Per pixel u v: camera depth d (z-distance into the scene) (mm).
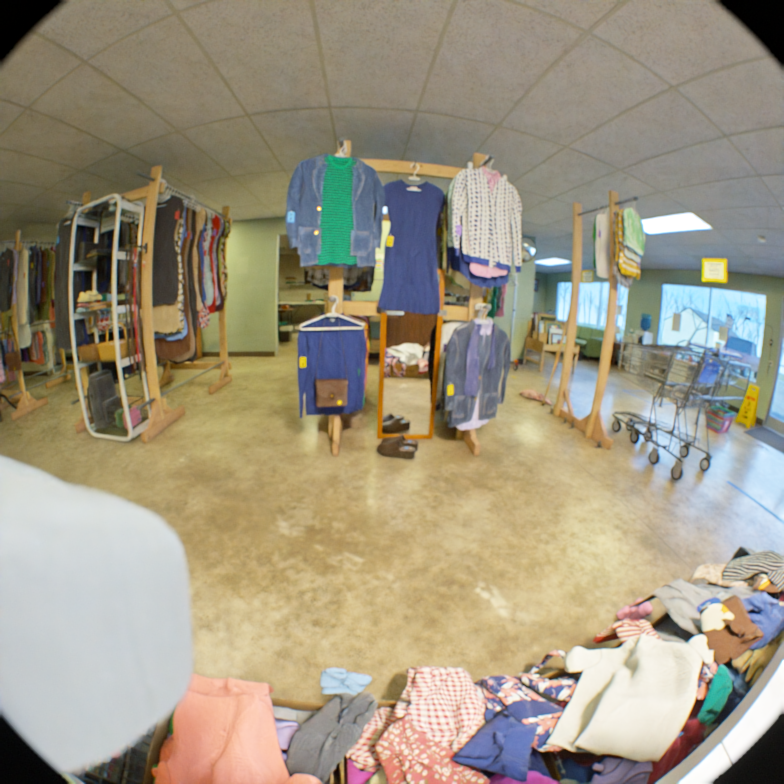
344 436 2344
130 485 1391
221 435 2191
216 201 3381
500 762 225
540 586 996
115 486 1342
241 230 4596
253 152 2163
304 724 370
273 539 1235
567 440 2362
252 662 651
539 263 7854
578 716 300
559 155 1910
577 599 895
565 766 213
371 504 1556
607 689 321
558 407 2897
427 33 818
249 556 1111
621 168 1753
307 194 1576
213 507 1380
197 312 2601
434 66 1101
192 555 1040
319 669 673
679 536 1081
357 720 390
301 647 744
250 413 2671
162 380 3297
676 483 1570
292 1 535
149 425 1980
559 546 1209
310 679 633
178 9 341
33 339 2396
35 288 1872
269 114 1571
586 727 246
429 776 227
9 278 1365
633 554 1060
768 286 2165
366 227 1768
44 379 3252
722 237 2024
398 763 265
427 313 2059
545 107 1300
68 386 3010
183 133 1533
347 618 883
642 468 1832
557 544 1224
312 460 1961
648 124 1019
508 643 763
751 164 647
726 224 1685
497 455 2121
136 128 1208
